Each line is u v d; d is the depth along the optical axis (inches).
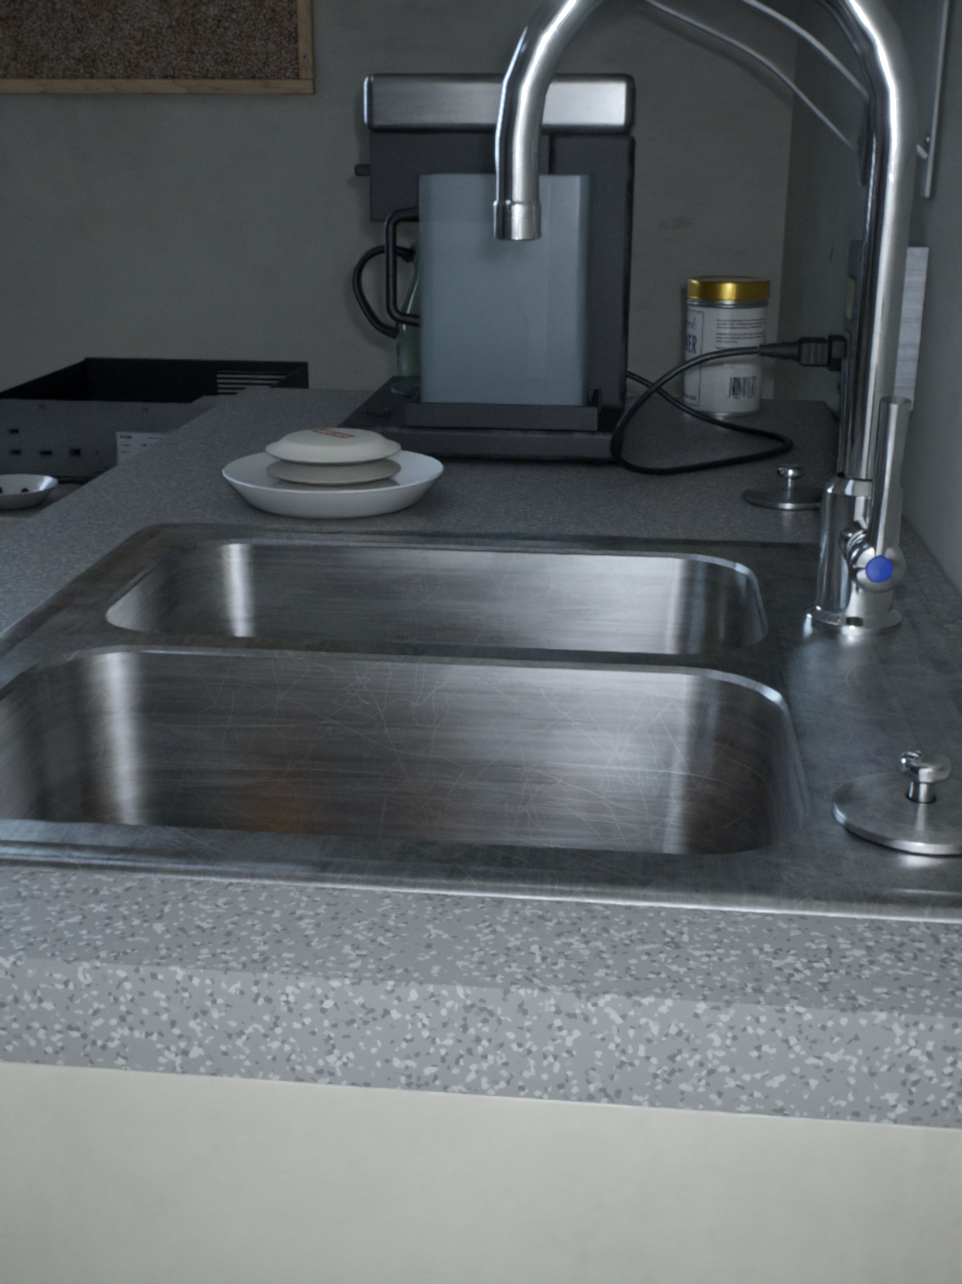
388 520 41.43
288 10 82.91
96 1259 20.53
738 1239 19.28
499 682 30.06
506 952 19.31
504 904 20.53
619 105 48.70
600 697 29.91
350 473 42.00
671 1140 18.92
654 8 81.28
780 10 80.64
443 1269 19.94
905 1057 18.18
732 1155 18.89
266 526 40.06
